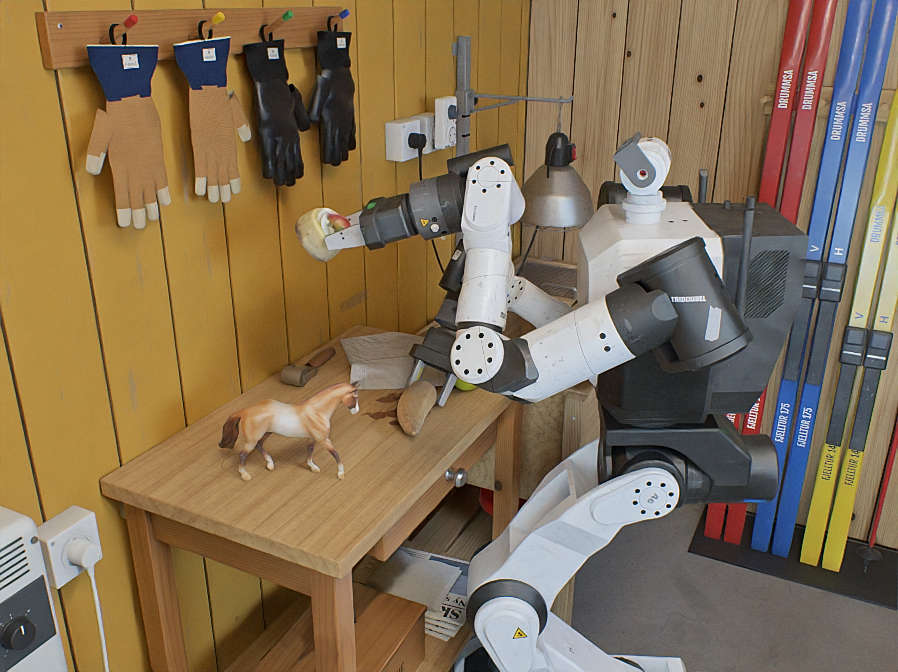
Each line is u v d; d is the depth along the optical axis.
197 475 1.307
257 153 1.499
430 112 2.048
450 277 1.514
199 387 1.472
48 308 1.162
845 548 2.538
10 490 1.160
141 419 1.359
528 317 1.593
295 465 1.336
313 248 1.261
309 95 1.605
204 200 1.400
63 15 1.079
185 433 1.430
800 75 2.220
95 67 1.101
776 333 1.198
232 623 1.687
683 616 2.266
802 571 2.435
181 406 1.438
